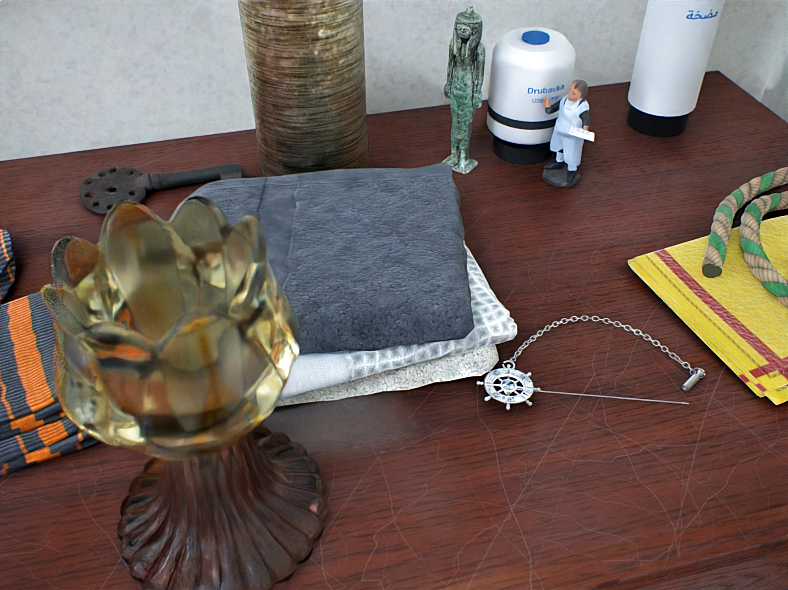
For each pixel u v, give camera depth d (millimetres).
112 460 341
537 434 349
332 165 463
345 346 346
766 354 377
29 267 446
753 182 486
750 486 327
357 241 391
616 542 308
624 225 471
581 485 328
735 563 354
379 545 308
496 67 491
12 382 349
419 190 426
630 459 338
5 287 425
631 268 434
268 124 450
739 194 474
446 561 302
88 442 345
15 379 350
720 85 614
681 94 528
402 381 364
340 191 427
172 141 555
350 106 447
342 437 349
